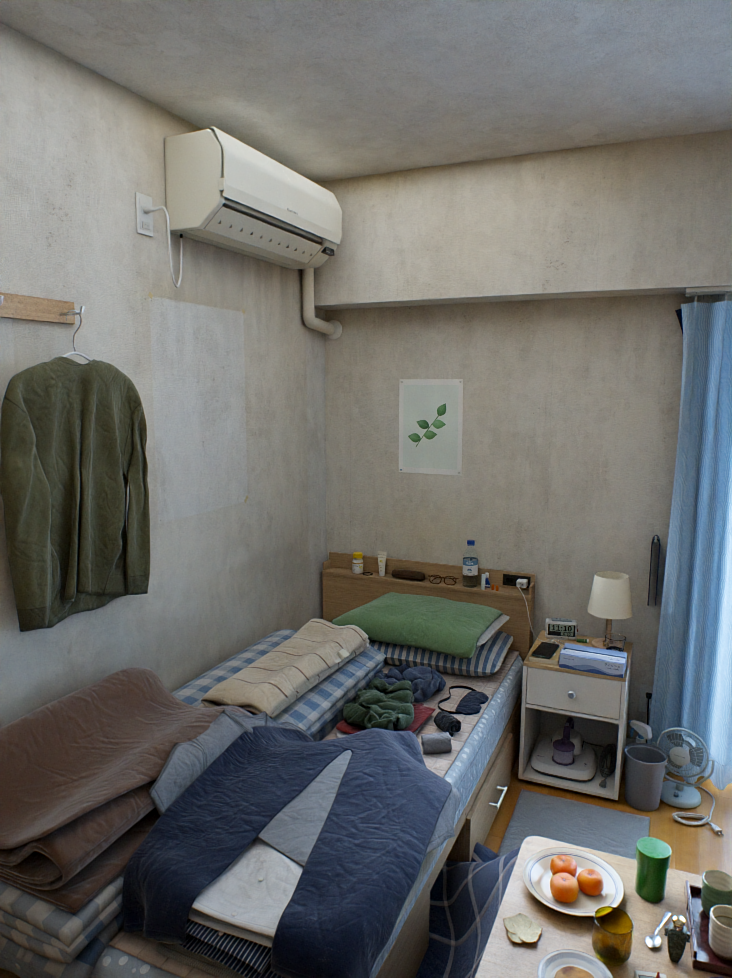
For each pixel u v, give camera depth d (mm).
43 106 1713
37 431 1696
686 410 2438
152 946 1317
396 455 3115
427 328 2974
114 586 1980
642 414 2661
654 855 1471
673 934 1309
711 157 2290
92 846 1311
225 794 1565
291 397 2940
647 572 2731
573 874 1536
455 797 1659
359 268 2875
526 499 2895
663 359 2603
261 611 2824
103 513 1917
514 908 1472
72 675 1924
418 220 2743
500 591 2910
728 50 1717
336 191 2871
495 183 2599
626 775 2480
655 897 1481
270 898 1269
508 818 2409
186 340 2289
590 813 2419
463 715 2287
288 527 2984
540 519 2882
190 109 2123
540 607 2932
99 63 1805
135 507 2004
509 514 2934
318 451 3194
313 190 2561
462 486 3005
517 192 2570
